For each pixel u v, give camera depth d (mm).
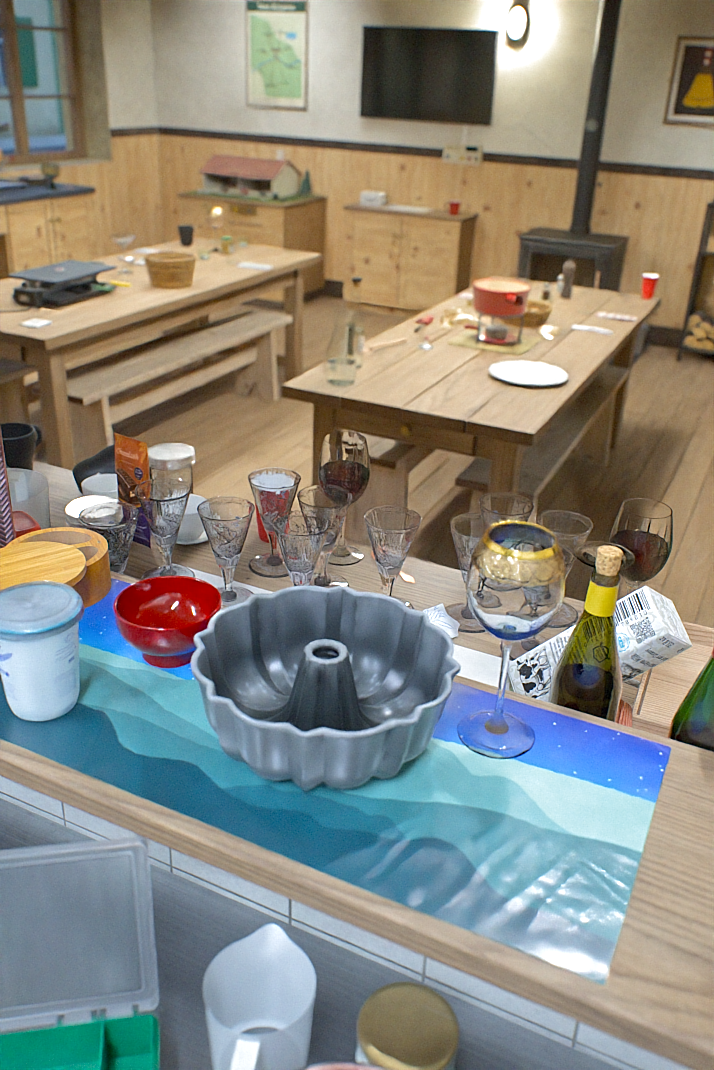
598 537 3856
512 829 852
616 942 745
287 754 840
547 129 6434
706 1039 674
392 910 766
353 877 794
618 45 6052
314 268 7404
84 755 918
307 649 924
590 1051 859
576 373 3333
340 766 837
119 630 1028
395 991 792
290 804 869
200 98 7467
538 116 6427
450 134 6729
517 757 942
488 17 6323
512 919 761
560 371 3297
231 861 820
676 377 5983
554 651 1165
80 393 3837
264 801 871
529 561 842
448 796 887
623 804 887
